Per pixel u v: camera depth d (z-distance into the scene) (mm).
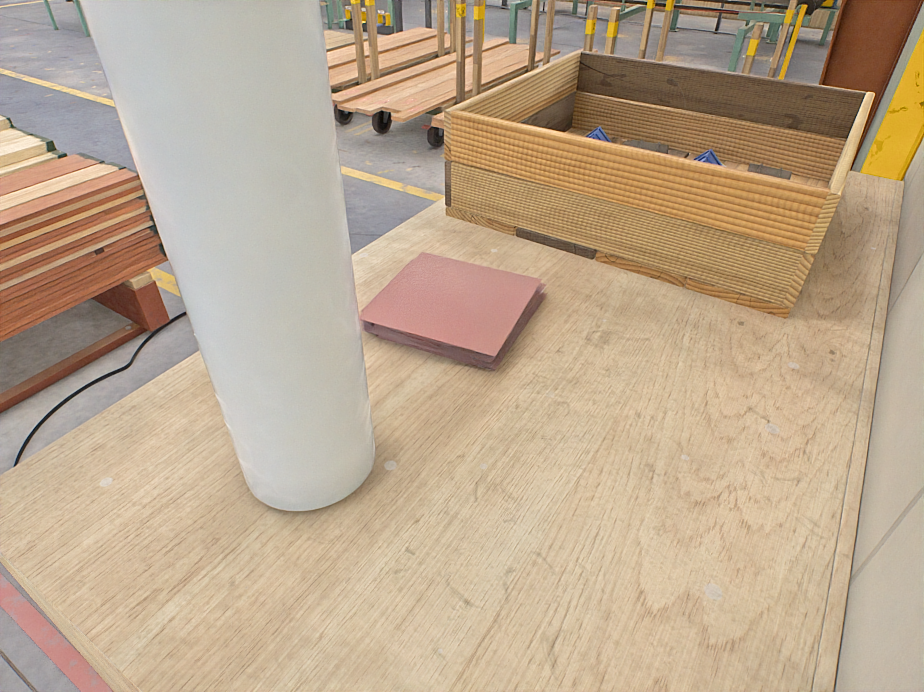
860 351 660
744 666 394
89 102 5371
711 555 459
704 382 617
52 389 2371
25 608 1661
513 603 427
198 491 503
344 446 458
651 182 711
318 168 333
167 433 555
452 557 456
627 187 731
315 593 432
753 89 981
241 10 264
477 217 886
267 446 431
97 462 527
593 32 3607
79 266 2275
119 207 2357
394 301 680
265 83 286
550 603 428
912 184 933
